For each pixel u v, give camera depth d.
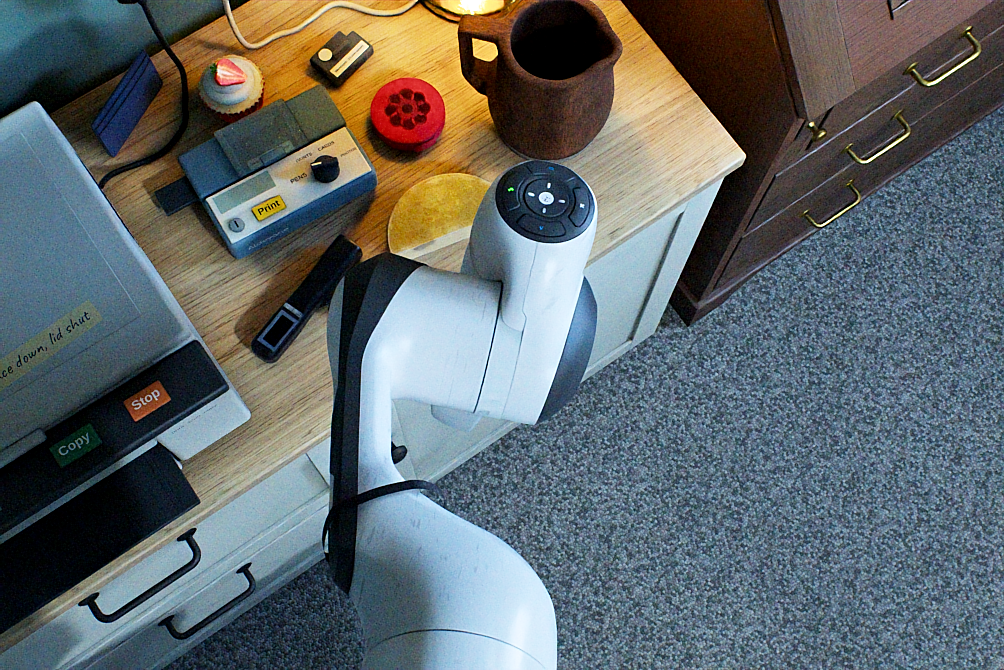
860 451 2.043
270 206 1.291
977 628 1.968
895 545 2.001
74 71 1.371
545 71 1.376
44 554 1.175
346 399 0.812
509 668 0.683
